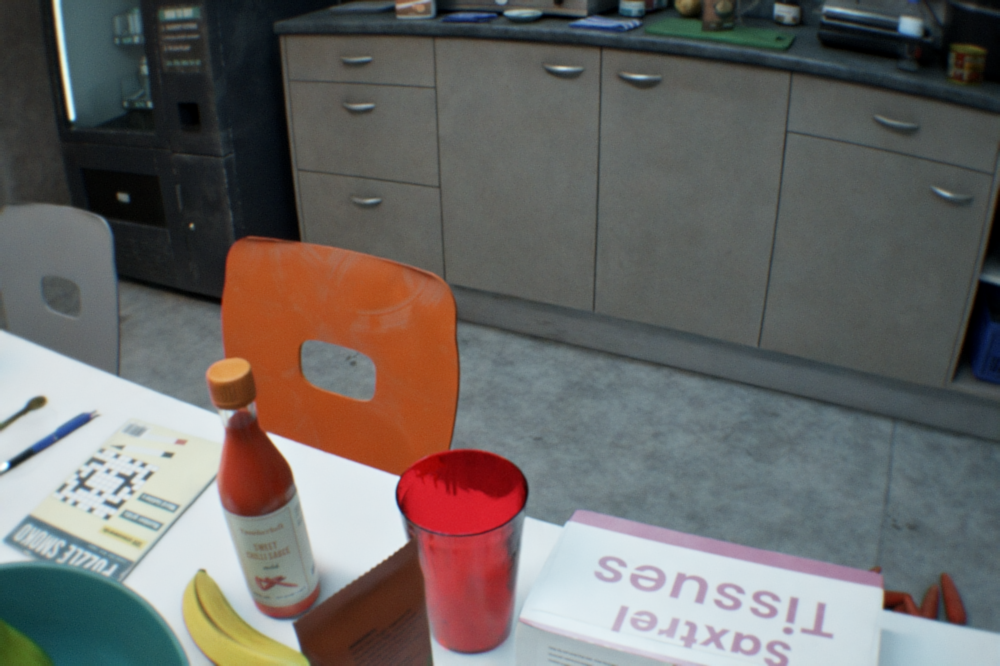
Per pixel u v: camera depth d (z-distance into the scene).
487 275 2.296
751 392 2.129
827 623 0.479
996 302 2.062
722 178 1.869
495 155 2.100
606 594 0.513
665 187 1.944
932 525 1.652
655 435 1.980
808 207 1.808
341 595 0.355
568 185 2.054
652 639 0.479
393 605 0.376
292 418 1.105
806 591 0.504
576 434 1.990
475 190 2.178
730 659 0.461
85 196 2.594
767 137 1.772
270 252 1.043
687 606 0.500
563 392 2.144
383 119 2.189
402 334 0.985
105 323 1.205
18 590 0.463
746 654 0.463
